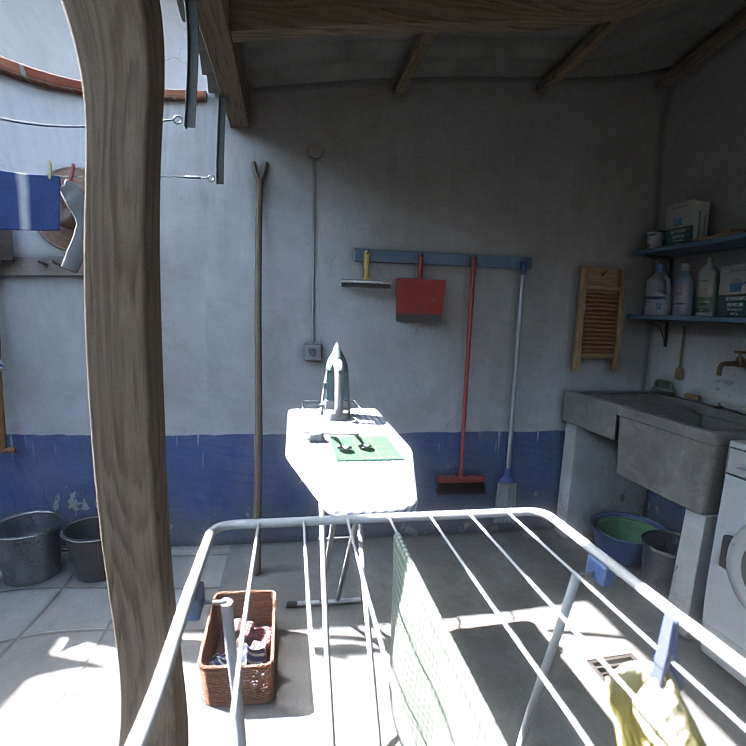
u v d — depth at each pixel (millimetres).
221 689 1334
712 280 2018
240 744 608
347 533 2500
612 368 2564
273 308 2259
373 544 2454
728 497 1507
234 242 2185
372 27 1407
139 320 659
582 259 2482
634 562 2220
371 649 1282
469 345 2385
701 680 1520
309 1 1348
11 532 2004
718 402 2078
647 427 1905
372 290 2324
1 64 1899
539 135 2341
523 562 2304
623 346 2602
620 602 1927
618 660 1579
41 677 1443
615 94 2374
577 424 2407
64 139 1988
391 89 2191
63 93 1963
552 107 2329
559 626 626
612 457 2533
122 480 688
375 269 2311
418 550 2404
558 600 1968
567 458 2541
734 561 1443
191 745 1212
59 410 2166
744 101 2077
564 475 2567
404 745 556
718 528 1542
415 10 1401
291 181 2185
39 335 2100
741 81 2109
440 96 2232
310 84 2128
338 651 1639
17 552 1845
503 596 2007
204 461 2317
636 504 2613
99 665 1477
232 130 2106
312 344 2276
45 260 2033
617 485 2568
